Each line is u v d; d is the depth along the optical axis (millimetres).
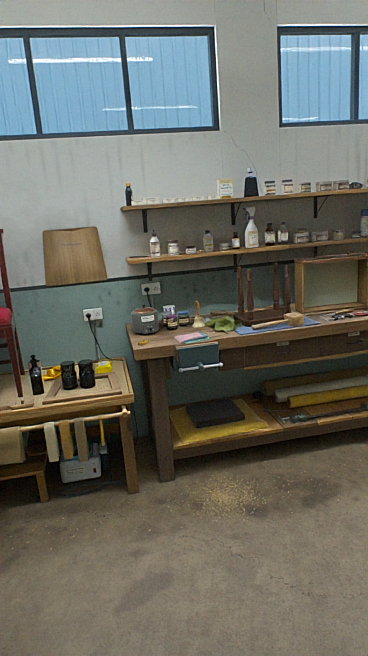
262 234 3081
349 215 3174
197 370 2421
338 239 3002
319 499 2407
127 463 2533
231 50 2773
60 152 2716
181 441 2688
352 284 3020
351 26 2905
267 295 3190
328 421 2806
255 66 2822
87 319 2940
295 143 2983
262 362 2637
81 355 3026
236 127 2885
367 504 2337
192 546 2139
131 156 2801
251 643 1638
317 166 3048
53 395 2443
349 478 2568
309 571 1939
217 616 1759
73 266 2874
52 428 2284
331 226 3166
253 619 1734
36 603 1886
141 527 2299
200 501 2469
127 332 2871
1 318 2404
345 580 1879
